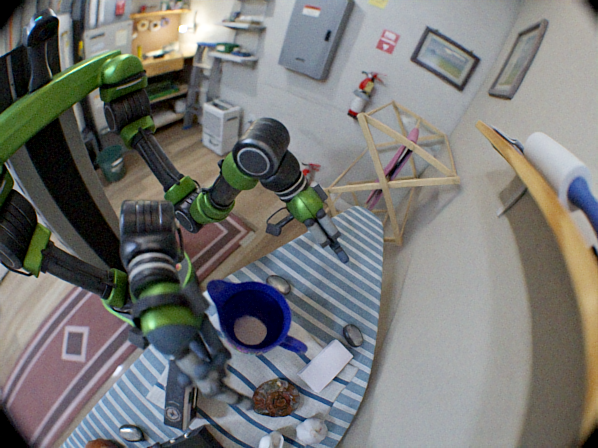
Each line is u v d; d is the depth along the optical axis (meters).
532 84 0.243
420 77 0.912
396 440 0.167
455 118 0.935
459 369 0.189
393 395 0.268
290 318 0.249
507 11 0.300
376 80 1.070
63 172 0.294
